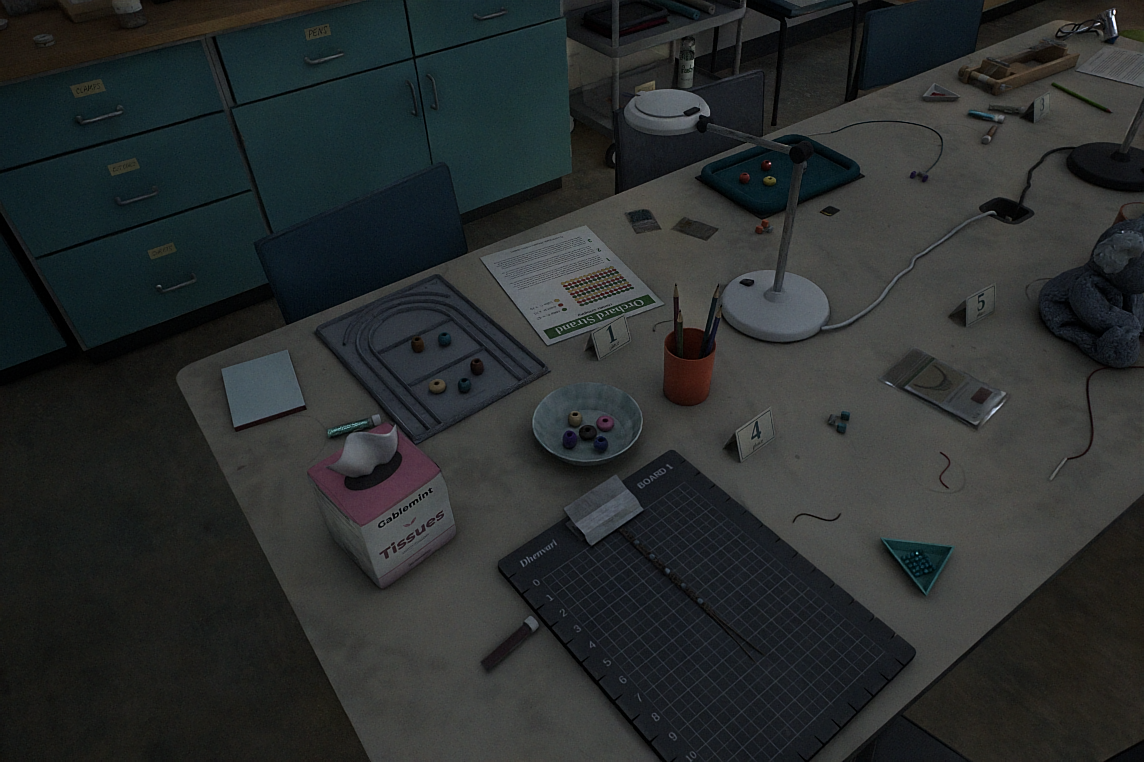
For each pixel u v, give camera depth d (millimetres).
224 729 1576
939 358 1208
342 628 904
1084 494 1014
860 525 989
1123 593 1741
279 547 988
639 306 1318
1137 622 1691
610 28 2930
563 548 960
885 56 2145
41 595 1812
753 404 1147
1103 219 1474
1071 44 2079
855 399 1149
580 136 3393
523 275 1390
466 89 2533
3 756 1549
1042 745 1512
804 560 938
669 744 788
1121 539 1843
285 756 1535
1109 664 1625
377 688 852
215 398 1187
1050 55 1968
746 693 823
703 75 3447
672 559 944
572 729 814
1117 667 1620
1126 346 1143
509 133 2720
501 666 866
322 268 1437
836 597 902
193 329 2504
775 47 3993
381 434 894
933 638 876
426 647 885
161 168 2133
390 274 1539
